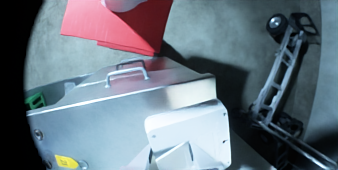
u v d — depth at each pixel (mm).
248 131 1798
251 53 1477
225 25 1274
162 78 418
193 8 1121
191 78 354
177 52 1170
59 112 232
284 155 2096
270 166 660
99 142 285
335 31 1254
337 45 1277
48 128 223
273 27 1353
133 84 385
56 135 235
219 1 1189
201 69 1296
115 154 308
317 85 1672
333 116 1455
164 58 876
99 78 515
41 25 656
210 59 1305
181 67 550
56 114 229
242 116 1412
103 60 958
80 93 348
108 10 360
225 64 1382
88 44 882
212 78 359
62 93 742
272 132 1066
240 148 834
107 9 358
